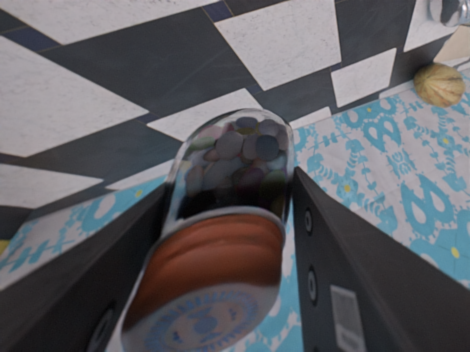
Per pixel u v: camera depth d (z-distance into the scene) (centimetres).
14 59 13.0
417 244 23.5
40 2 11.6
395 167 30.5
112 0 12.8
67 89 15.7
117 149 22.5
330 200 5.9
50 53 13.6
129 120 20.2
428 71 34.2
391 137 34.5
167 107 20.9
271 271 5.0
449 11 22.2
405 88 42.9
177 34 16.0
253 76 22.6
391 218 25.5
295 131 35.5
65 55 14.0
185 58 17.7
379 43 27.5
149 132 22.5
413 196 27.4
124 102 18.5
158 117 21.4
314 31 21.4
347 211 5.4
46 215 25.9
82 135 19.3
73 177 22.9
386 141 33.9
